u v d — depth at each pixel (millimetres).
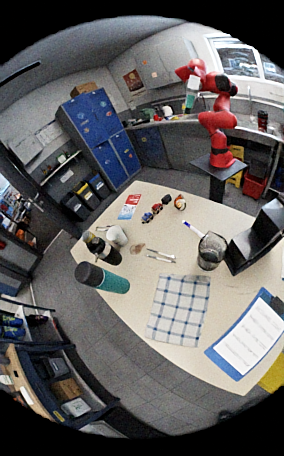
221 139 551
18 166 1185
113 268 564
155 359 704
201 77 197
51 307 1356
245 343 197
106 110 1346
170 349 293
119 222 718
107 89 1391
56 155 1570
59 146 1527
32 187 1344
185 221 549
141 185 847
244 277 336
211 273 400
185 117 1237
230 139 1240
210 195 1005
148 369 649
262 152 1021
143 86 1272
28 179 1401
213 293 358
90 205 2114
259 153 1073
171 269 469
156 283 459
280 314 181
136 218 687
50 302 1413
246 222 439
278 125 528
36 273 1905
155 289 446
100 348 883
